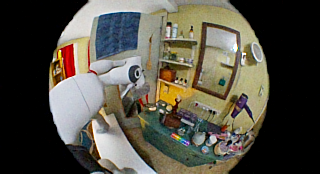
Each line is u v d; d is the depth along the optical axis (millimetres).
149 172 288
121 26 491
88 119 83
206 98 648
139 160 392
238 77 370
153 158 773
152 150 916
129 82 302
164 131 577
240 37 216
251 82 260
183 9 436
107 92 796
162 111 795
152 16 574
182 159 559
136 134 1183
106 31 473
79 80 74
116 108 952
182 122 682
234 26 203
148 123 649
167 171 545
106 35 498
